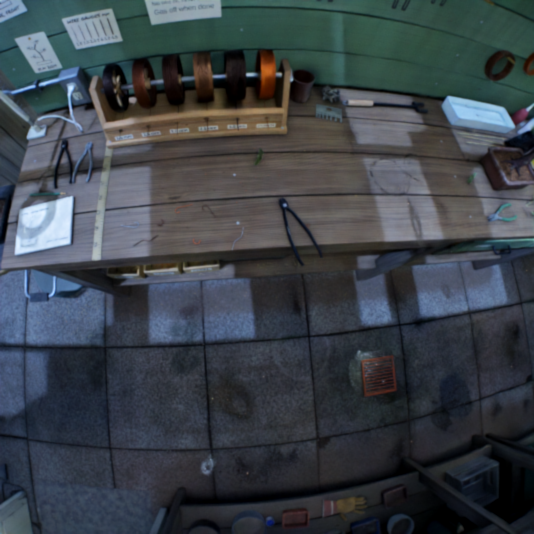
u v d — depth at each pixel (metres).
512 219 0.696
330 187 0.716
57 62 0.621
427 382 1.376
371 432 1.312
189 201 0.704
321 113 0.783
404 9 0.522
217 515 1.059
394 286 1.522
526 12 0.425
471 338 1.437
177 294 1.502
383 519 1.037
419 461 1.256
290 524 1.027
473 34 0.548
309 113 0.785
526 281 1.535
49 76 0.661
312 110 0.789
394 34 0.604
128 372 1.390
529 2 0.395
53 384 1.358
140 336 1.441
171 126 0.699
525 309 1.482
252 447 1.301
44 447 1.260
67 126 0.775
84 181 0.718
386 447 1.287
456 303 1.495
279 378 1.393
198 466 1.269
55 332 1.435
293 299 1.500
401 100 0.819
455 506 0.803
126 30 0.576
